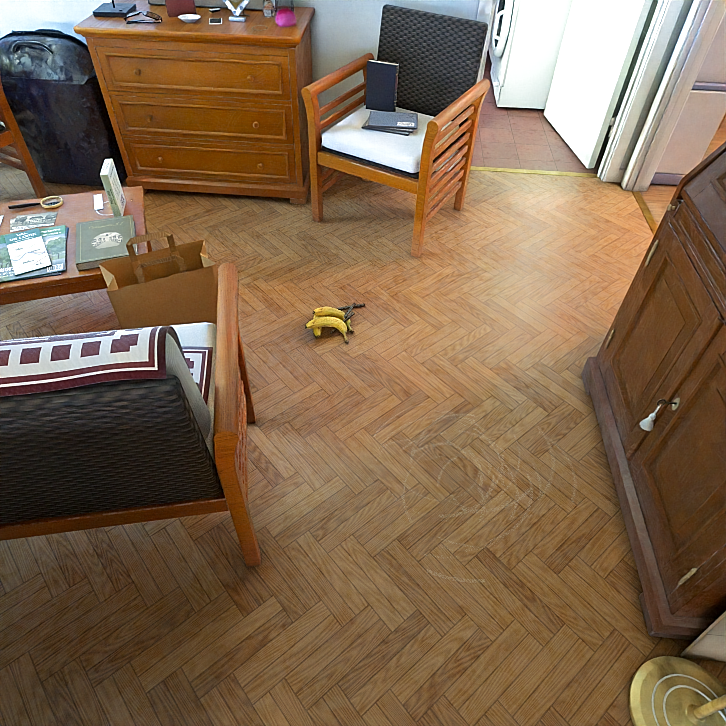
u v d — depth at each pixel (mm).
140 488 1105
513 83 3449
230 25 2255
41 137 2610
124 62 2308
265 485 1623
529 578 1447
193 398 1025
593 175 2970
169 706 1231
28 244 1865
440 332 2094
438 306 2198
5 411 818
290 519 1549
